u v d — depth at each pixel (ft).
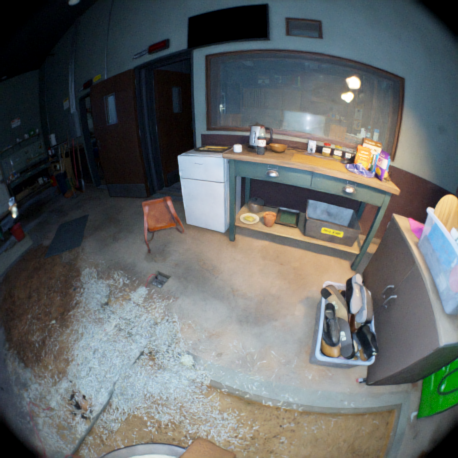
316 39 3.031
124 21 3.618
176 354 3.196
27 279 4.113
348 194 3.934
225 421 2.163
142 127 7.314
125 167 8.238
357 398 2.057
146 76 6.157
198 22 3.480
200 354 3.270
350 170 3.725
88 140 9.237
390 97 3.596
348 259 5.456
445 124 2.348
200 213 6.384
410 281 2.146
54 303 3.613
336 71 8.789
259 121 6.924
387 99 4.449
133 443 1.422
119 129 7.022
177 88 8.162
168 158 9.428
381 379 1.743
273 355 3.232
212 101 5.901
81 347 2.695
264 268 5.294
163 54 4.733
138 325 3.695
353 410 1.859
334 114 12.286
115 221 7.377
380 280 3.298
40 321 2.963
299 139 5.294
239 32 3.514
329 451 1.240
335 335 2.540
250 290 4.670
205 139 6.488
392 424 1.121
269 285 4.788
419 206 4.407
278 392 2.551
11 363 1.406
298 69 10.711
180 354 3.236
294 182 4.363
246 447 1.650
